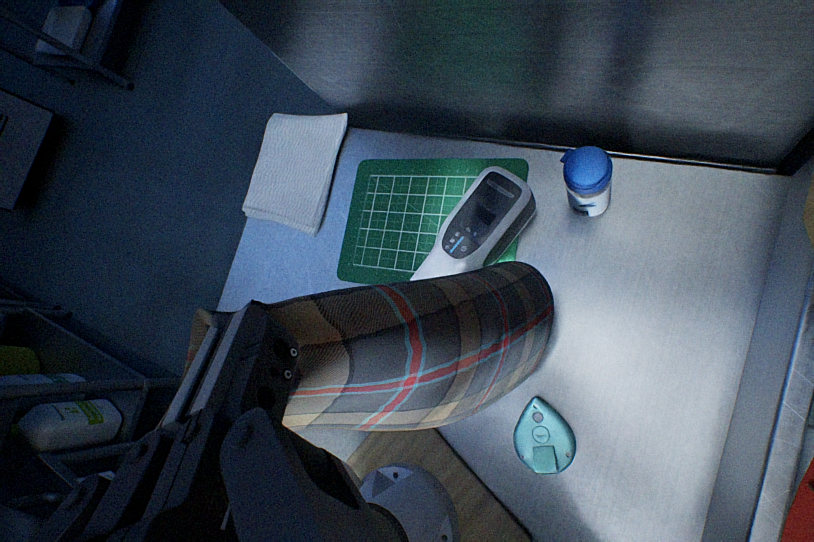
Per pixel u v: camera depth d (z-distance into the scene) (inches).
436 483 17.84
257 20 17.70
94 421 55.68
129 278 76.76
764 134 14.93
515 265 14.13
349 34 16.66
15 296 80.90
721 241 15.97
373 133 23.55
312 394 7.05
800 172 14.62
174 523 2.91
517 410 17.76
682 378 15.65
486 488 17.44
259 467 2.87
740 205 15.94
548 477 16.82
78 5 85.38
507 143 22.07
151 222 77.24
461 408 11.07
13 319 79.65
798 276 12.41
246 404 3.96
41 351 69.94
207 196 72.41
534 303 12.92
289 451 2.94
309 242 23.93
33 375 60.12
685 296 16.10
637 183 17.54
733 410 14.78
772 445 11.29
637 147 18.46
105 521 3.41
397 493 16.49
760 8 10.25
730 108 14.13
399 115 22.73
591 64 14.08
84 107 94.59
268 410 4.17
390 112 22.71
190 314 68.69
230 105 74.48
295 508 2.47
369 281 21.70
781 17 10.32
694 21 11.19
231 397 4.04
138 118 85.21
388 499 16.12
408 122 23.28
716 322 15.55
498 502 17.13
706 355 15.49
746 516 11.49
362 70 19.16
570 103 16.70
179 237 73.34
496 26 13.67
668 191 17.02
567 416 16.96
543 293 13.85
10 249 95.97
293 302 5.87
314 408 7.90
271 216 25.16
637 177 17.59
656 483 15.37
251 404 4.01
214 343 4.70
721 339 15.40
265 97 71.22
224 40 78.67
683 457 15.19
